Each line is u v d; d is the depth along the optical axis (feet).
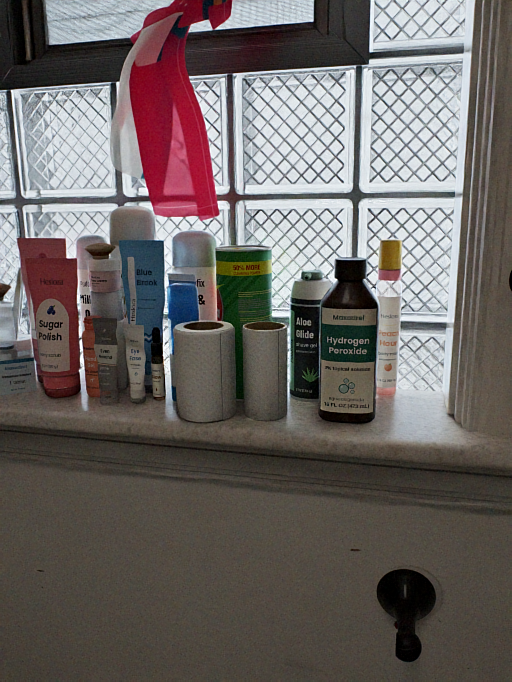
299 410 2.123
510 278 1.705
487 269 1.776
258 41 2.190
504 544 1.997
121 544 2.391
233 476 2.162
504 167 1.696
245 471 2.132
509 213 1.714
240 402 2.216
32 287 2.275
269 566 2.245
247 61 2.164
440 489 1.966
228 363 1.996
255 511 2.202
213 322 2.090
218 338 1.949
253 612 2.314
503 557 2.009
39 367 2.466
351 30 2.054
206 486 2.227
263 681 2.384
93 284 2.265
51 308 2.254
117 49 2.341
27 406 2.199
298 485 2.100
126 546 2.387
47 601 2.565
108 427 2.077
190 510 2.270
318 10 2.130
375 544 2.115
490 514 1.984
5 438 2.359
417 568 2.097
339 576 2.182
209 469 2.173
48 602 2.565
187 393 1.994
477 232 1.783
